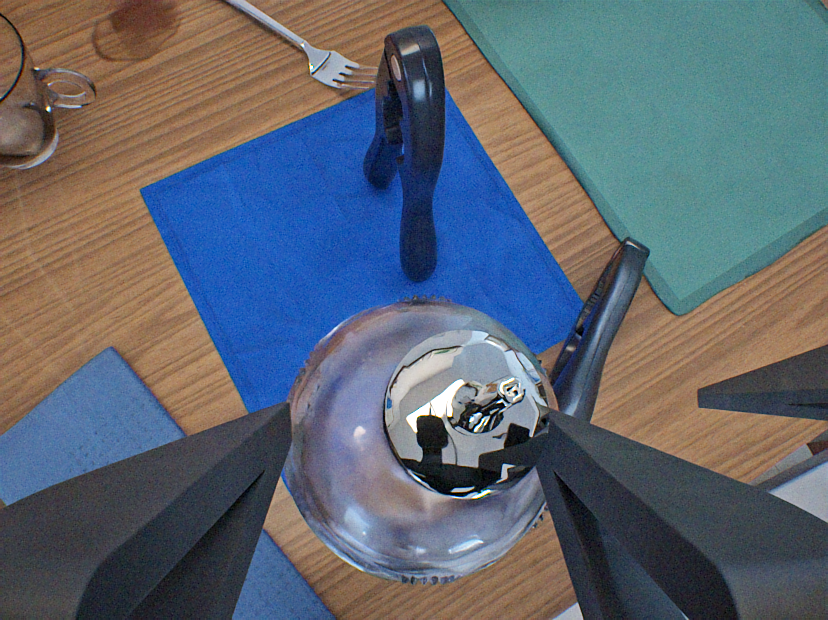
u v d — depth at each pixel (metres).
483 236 0.447
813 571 0.070
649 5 0.508
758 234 0.460
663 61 0.495
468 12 0.496
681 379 0.429
